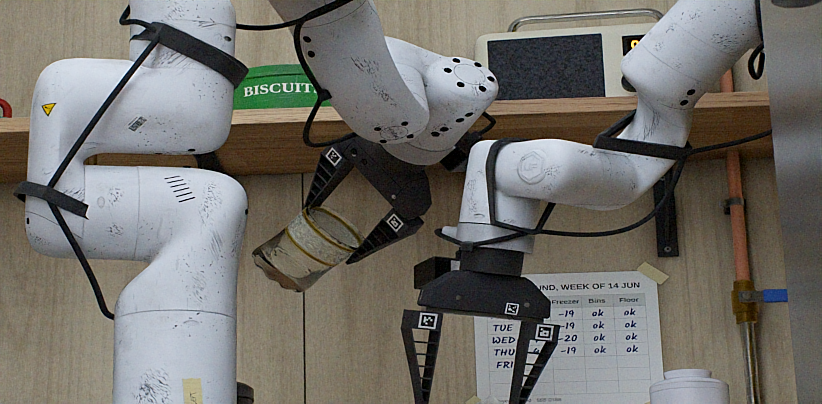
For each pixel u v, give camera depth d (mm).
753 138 2195
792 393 2602
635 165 2212
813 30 1335
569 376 2626
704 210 2691
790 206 1510
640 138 2213
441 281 2202
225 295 1800
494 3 2809
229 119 1853
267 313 2680
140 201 1800
